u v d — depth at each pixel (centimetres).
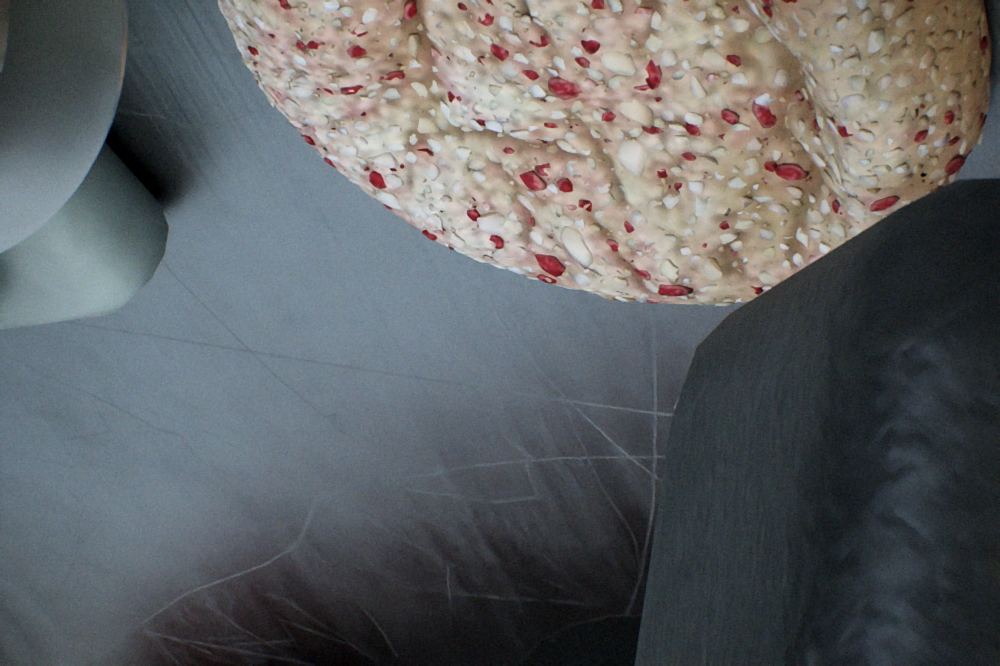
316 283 32.2
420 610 37.4
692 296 27.6
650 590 6.0
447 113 26.9
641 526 33.8
